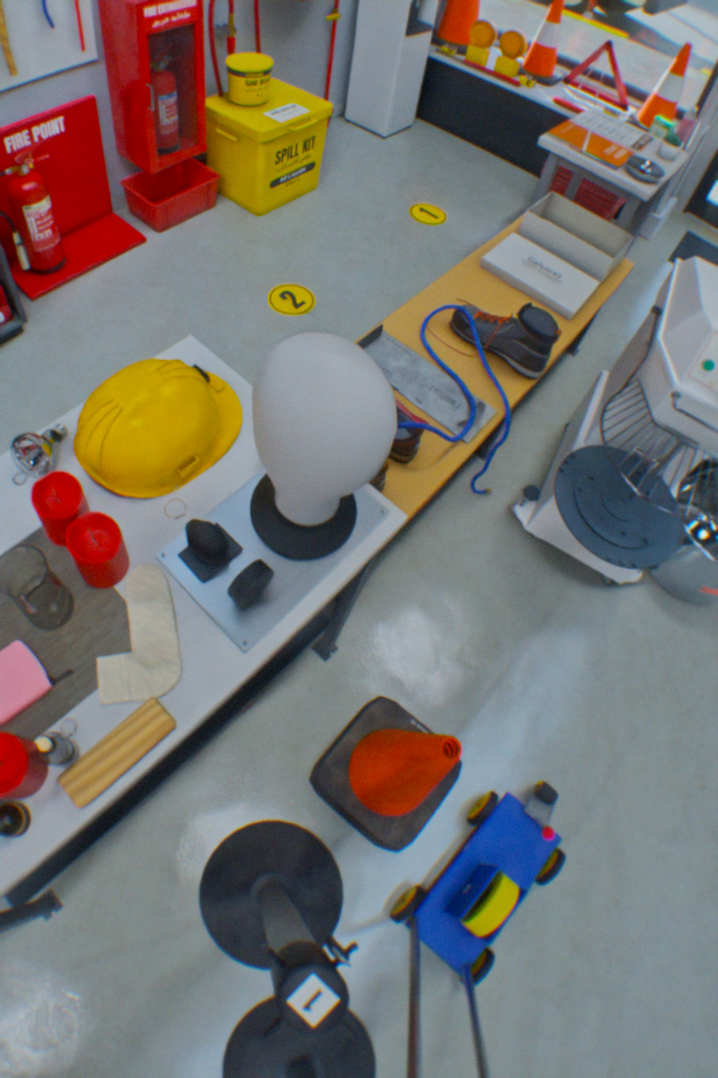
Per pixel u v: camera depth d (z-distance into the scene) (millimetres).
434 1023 988
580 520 1459
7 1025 932
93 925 1095
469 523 1818
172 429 893
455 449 1436
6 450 1894
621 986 1011
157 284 2447
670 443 1513
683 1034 916
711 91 2686
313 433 637
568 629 1604
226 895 1140
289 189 2818
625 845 1227
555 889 1170
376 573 1701
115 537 794
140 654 748
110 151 2530
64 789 627
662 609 1643
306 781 1336
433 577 1699
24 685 711
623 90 2859
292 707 1451
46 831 623
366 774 1165
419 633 1591
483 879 1070
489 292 1824
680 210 3176
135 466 881
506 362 1634
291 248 2646
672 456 1311
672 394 1205
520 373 1598
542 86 3066
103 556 773
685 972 1014
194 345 1145
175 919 1120
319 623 1414
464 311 1635
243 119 2484
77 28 2032
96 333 2252
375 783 1128
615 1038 934
